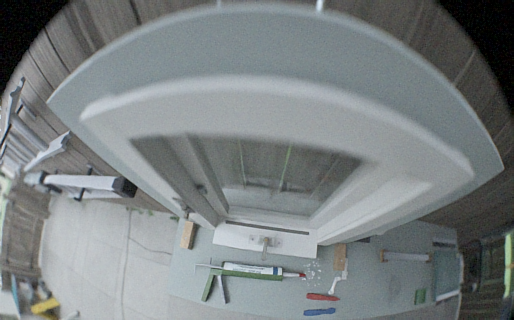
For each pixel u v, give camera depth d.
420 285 0.570
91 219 1.582
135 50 0.068
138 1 0.071
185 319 1.277
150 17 0.114
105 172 0.751
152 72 0.092
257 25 0.061
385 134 0.094
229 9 0.050
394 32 0.087
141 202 1.280
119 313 1.259
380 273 0.614
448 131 0.072
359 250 0.652
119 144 0.154
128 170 0.276
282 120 0.111
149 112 0.110
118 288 1.343
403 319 1.149
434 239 0.633
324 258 0.650
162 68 0.090
